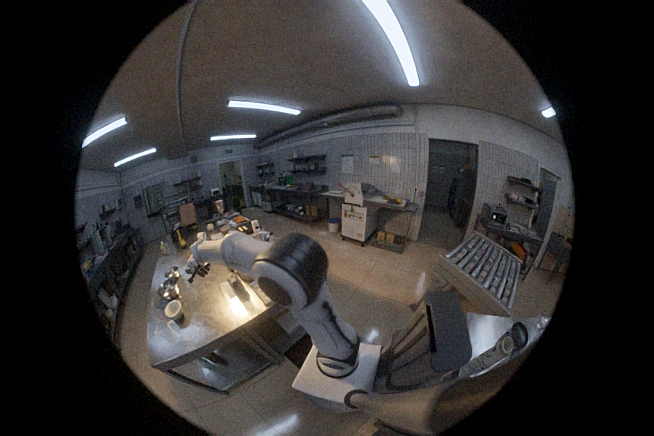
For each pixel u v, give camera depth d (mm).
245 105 1672
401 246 2207
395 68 942
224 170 8034
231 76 888
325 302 198
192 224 1556
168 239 1114
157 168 2337
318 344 226
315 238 2998
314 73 1206
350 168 3093
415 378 103
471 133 1273
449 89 943
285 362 757
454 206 3151
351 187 2377
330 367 248
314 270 180
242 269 217
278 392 446
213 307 529
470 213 1666
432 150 4083
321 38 599
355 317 1249
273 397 386
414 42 438
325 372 292
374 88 1536
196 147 3234
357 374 282
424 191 2207
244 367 530
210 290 642
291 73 1153
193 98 934
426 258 1997
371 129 2495
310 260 184
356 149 2856
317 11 276
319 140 3396
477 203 1533
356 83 1448
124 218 1264
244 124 2712
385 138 2383
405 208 2074
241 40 423
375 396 82
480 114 993
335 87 1596
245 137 3972
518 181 697
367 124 2472
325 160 3469
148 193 3732
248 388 408
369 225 2616
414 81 1040
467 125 1270
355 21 367
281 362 751
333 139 3131
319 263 195
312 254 194
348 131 2828
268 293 169
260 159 5602
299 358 813
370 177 2856
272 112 2375
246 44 494
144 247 1964
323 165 3557
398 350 238
